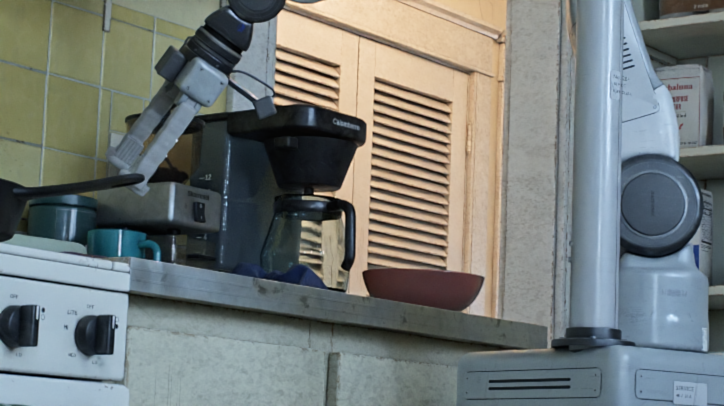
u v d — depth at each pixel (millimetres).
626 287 2079
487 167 6190
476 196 6126
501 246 3961
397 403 2378
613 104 1996
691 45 4039
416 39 5895
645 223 2094
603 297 1962
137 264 1974
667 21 3890
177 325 2081
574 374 1952
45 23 2731
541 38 3966
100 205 2648
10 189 1889
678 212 2094
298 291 2192
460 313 2467
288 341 2239
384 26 5758
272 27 3127
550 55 3946
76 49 2780
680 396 1947
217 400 2098
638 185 2101
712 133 3956
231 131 2783
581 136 1996
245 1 2179
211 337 2097
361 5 5666
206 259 2599
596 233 1971
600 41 2002
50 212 2574
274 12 2185
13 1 2682
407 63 5883
